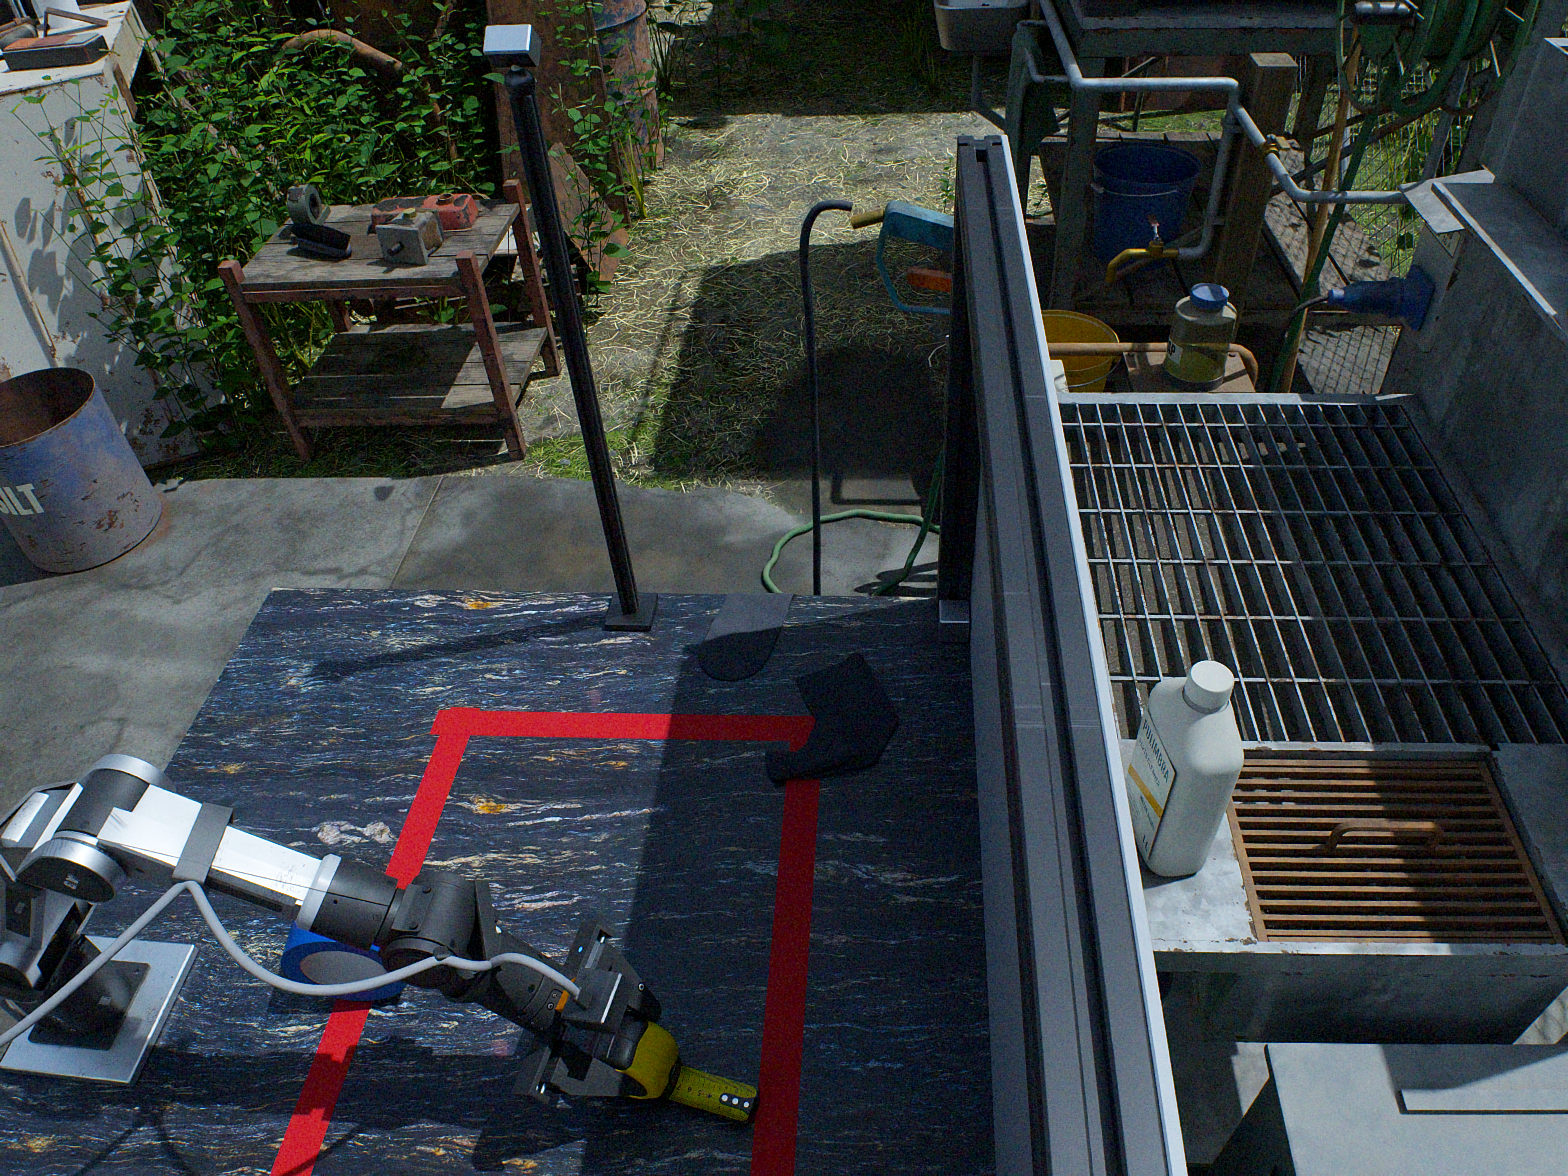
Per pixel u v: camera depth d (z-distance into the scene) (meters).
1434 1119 0.941
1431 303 1.558
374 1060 0.990
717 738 1.249
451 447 3.023
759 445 2.937
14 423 2.730
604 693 1.310
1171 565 1.475
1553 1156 0.908
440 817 1.189
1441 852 1.057
